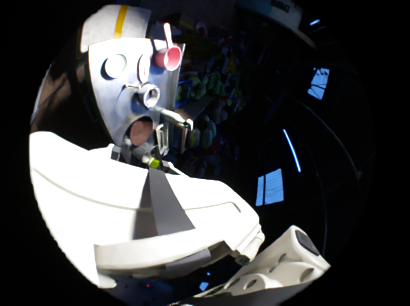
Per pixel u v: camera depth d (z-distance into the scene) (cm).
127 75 24.4
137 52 20.4
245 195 536.9
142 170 5.9
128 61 20.2
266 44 304.3
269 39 262.5
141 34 23.9
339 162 94.5
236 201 8.4
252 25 153.1
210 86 128.6
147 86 33.9
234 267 200.9
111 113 27.2
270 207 333.4
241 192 591.5
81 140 47.5
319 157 240.8
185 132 91.3
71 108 25.1
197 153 281.3
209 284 74.9
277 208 295.2
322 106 182.6
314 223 107.6
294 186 281.9
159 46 26.6
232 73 208.4
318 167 234.1
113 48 10.7
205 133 101.1
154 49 25.9
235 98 243.1
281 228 211.7
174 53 34.3
